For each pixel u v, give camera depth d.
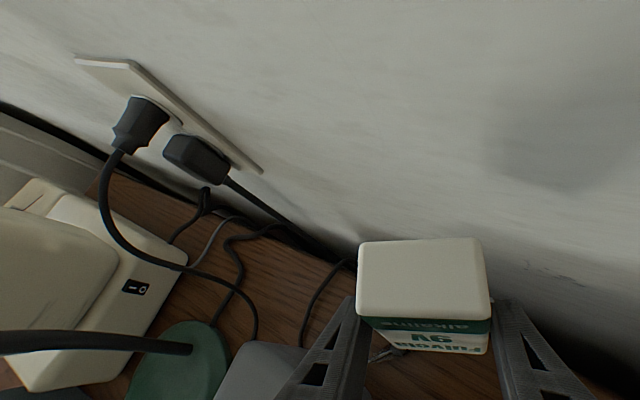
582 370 0.486
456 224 0.181
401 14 0.076
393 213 0.213
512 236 0.162
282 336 0.369
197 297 0.451
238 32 0.111
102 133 0.499
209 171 0.247
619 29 0.064
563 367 0.056
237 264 0.431
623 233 0.120
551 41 0.068
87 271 0.378
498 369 0.065
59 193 0.574
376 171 0.163
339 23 0.087
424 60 0.085
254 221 0.709
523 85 0.079
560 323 0.286
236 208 0.628
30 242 0.339
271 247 0.430
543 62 0.072
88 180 0.773
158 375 0.392
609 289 0.172
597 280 0.167
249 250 0.445
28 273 0.344
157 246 0.437
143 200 0.613
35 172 0.708
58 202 0.560
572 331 0.293
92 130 0.518
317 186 0.236
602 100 0.076
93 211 0.505
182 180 0.600
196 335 0.395
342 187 0.211
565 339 0.340
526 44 0.070
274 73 0.123
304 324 0.354
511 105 0.086
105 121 0.390
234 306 0.417
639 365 0.296
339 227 0.339
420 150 0.126
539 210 0.128
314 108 0.133
